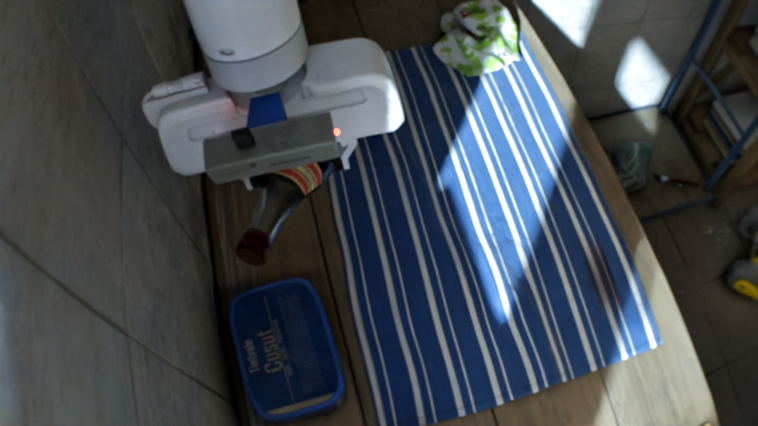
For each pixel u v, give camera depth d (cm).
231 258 77.7
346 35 99.1
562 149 84.9
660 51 156.8
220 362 67.9
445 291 74.2
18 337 24.0
